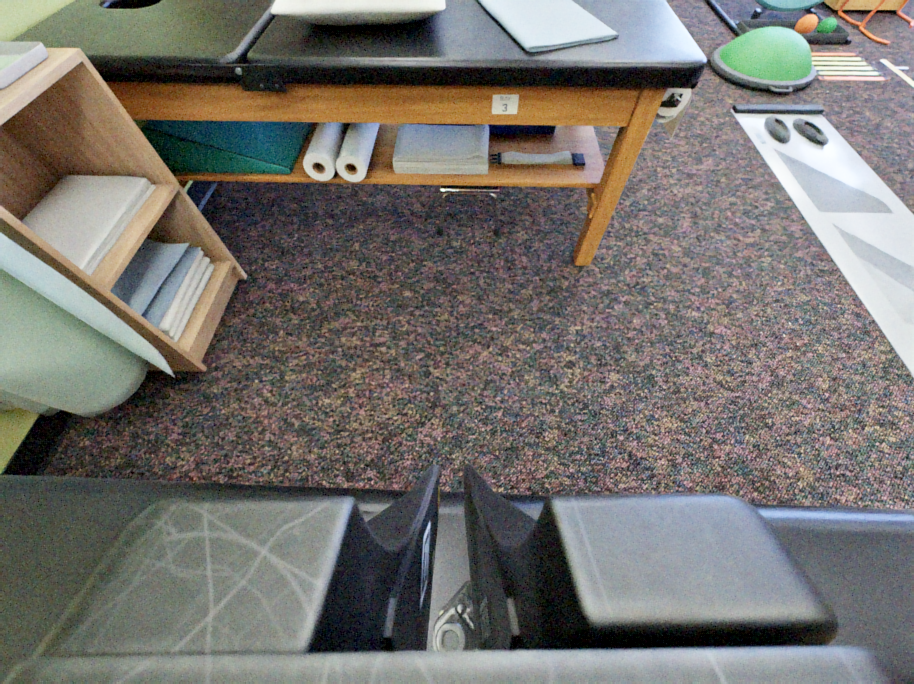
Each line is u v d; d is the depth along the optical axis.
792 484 1.089
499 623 0.060
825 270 1.527
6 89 0.753
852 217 1.689
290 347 1.348
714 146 1.999
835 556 0.349
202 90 1.020
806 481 1.093
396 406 1.225
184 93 1.029
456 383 1.268
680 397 1.235
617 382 1.266
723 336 1.361
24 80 0.773
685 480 1.096
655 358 1.314
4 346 0.653
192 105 1.056
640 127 1.054
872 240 1.611
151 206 1.087
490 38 0.963
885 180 1.836
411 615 0.069
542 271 1.534
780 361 1.304
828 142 1.979
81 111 0.961
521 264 1.556
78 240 0.965
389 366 1.304
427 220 1.703
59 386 0.756
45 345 0.703
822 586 0.336
